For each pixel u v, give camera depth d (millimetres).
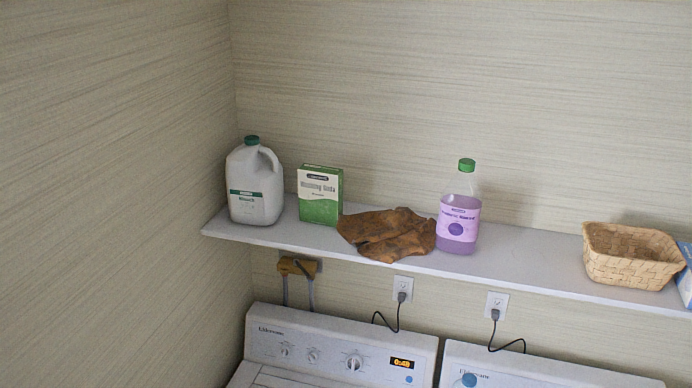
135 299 1242
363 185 1630
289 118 1588
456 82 1404
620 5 1218
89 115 1010
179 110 1312
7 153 842
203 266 1553
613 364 1697
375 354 1716
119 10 1049
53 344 1001
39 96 888
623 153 1375
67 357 1044
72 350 1055
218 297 1682
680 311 1216
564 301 1635
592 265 1288
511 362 1637
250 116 1620
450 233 1379
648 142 1345
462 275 1329
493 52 1343
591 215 1479
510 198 1520
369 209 1620
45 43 884
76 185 1002
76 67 960
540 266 1366
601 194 1443
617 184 1418
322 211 1504
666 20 1207
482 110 1421
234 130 1625
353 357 1706
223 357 1786
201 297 1568
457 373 1658
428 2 1327
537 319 1693
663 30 1219
